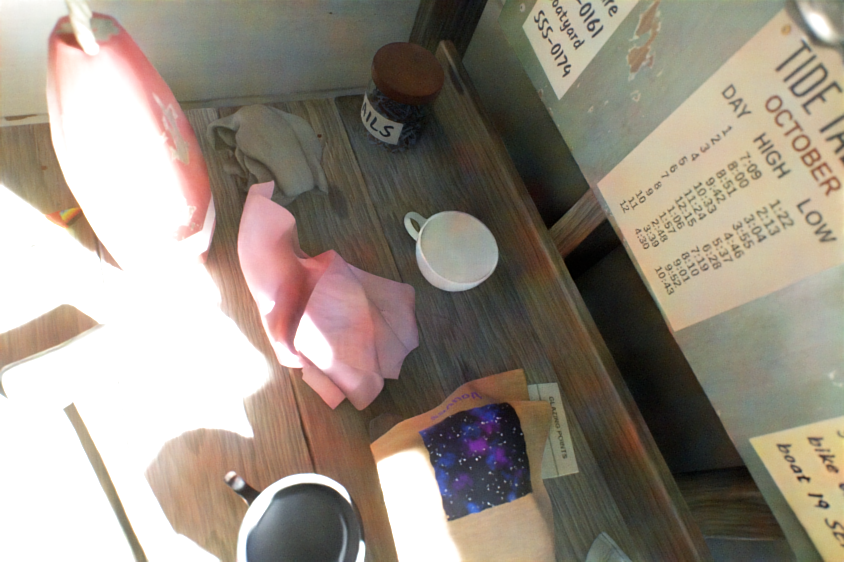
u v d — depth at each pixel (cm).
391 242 61.9
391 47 59.2
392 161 67.3
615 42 42.4
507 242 62.7
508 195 60.4
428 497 40.2
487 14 74.5
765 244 34.6
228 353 51.5
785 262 33.6
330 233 60.4
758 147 33.6
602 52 43.8
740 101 34.1
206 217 49.6
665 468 48.4
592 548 51.2
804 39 30.0
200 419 48.3
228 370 50.8
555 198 69.3
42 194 53.9
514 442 43.9
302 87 81.8
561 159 66.5
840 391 32.3
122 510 43.7
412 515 39.9
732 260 37.0
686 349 42.4
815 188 31.1
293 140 59.5
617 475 53.0
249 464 47.6
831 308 31.7
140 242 45.0
